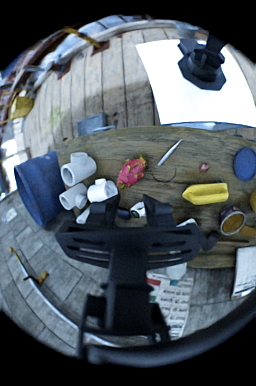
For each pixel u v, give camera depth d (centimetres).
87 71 81.1
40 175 54.6
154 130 30.6
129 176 32.4
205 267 38.7
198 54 8.4
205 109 26.6
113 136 36.2
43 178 56.2
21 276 29.0
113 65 71.5
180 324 17.3
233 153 23.2
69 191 45.7
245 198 26.4
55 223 82.4
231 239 35.8
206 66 11.9
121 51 55.3
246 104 15.3
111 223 14.6
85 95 103.4
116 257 7.5
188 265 42.1
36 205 50.1
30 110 146.6
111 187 45.7
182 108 30.1
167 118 34.3
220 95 20.3
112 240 8.0
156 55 19.2
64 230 8.9
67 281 39.1
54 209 66.9
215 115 25.9
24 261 40.6
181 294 32.1
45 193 57.3
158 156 34.2
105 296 5.0
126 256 7.6
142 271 6.4
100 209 11.6
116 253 7.8
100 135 37.7
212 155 27.0
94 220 10.5
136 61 63.0
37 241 60.8
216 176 29.1
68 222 10.0
